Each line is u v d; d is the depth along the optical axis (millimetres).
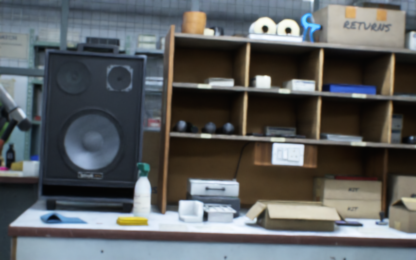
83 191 2883
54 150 2605
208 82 2770
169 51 2696
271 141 2780
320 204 2592
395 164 3180
